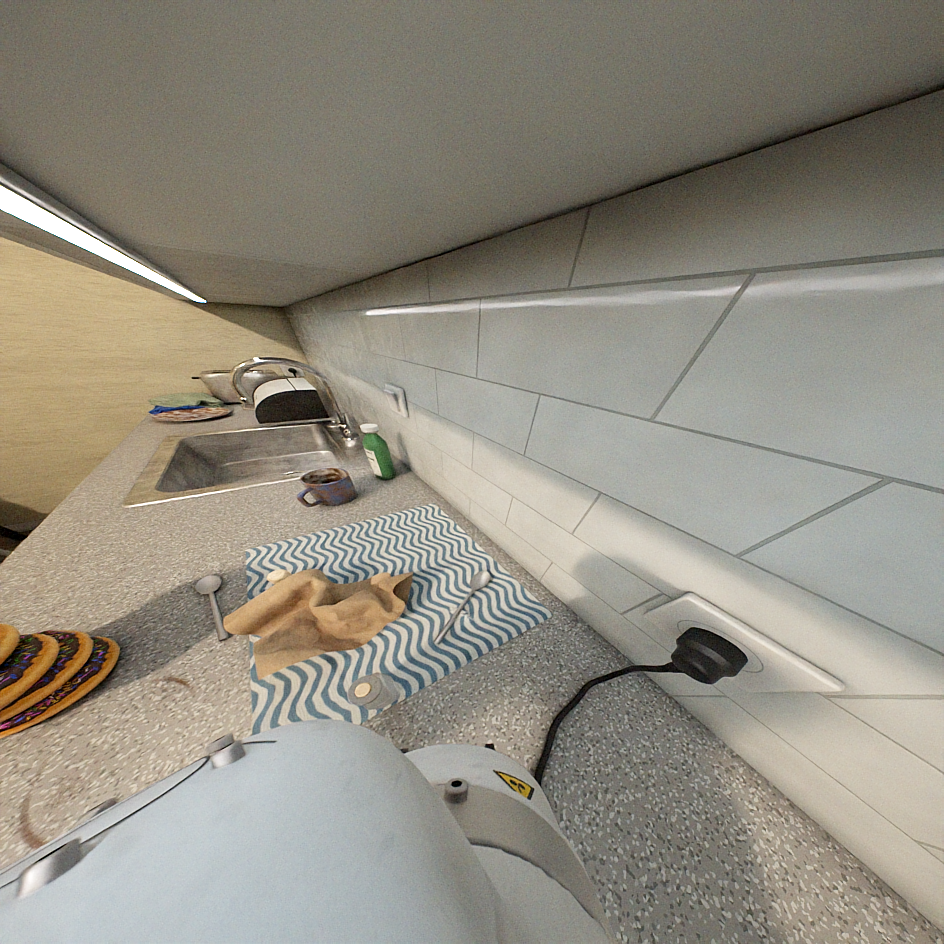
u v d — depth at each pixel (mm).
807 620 156
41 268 870
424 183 132
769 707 201
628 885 188
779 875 195
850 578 133
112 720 253
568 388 211
